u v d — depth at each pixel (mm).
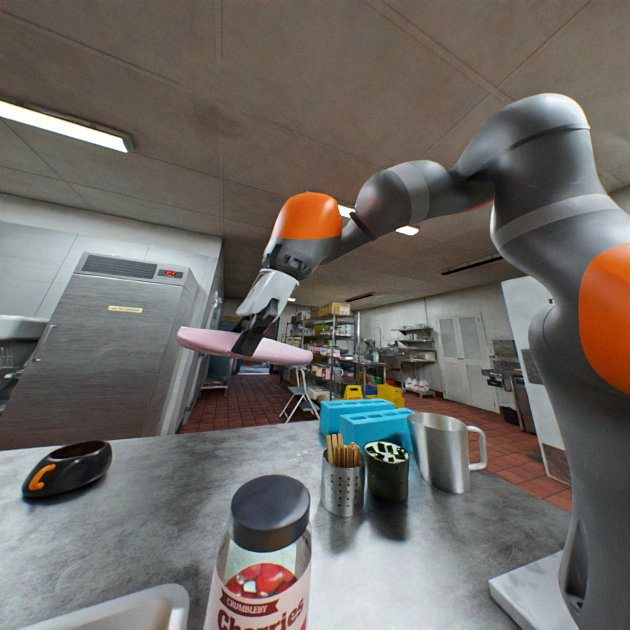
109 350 1441
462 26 818
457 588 260
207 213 2142
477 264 2930
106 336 1456
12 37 907
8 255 1853
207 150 1415
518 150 313
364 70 963
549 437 1792
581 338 247
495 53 888
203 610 228
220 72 992
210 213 2139
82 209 2160
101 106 1169
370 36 855
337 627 219
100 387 1373
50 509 346
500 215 348
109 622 179
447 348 4463
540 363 323
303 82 1018
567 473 1667
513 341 3424
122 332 1495
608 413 256
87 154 1492
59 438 1246
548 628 214
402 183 351
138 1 793
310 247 365
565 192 292
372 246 2696
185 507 363
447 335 4519
